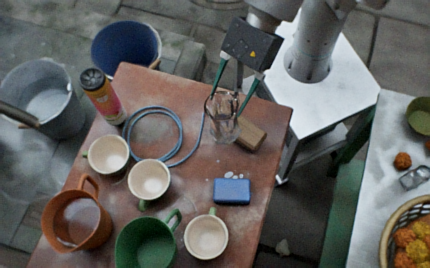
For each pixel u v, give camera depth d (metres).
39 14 1.956
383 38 1.929
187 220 0.879
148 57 1.789
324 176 1.681
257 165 0.925
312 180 1.675
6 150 1.701
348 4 0.896
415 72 1.862
